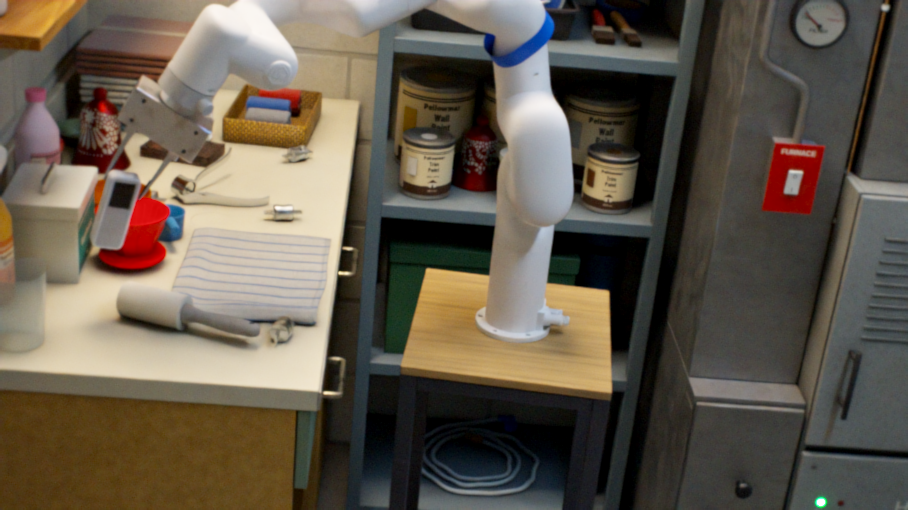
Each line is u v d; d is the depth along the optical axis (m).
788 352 2.646
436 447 3.257
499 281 2.213
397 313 2.885
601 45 2.683
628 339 3.338
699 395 2.600
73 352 1.908
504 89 2.077
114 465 1.926
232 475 1.939
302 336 2.018
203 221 2.364
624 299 3.291
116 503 1.953
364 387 2.904
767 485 2.670
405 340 2.913
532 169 2.042
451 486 3.132
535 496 3.129
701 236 2.637
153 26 2.843
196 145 1.875
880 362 2.547
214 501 1.956
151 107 1.846
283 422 1.905
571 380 2.132
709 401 2.605
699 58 2.769
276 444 1.920
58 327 1.969
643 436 3.043
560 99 3.076
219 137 2.753
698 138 2.725
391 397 3.385
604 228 2.769
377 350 2.930
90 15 2.960
